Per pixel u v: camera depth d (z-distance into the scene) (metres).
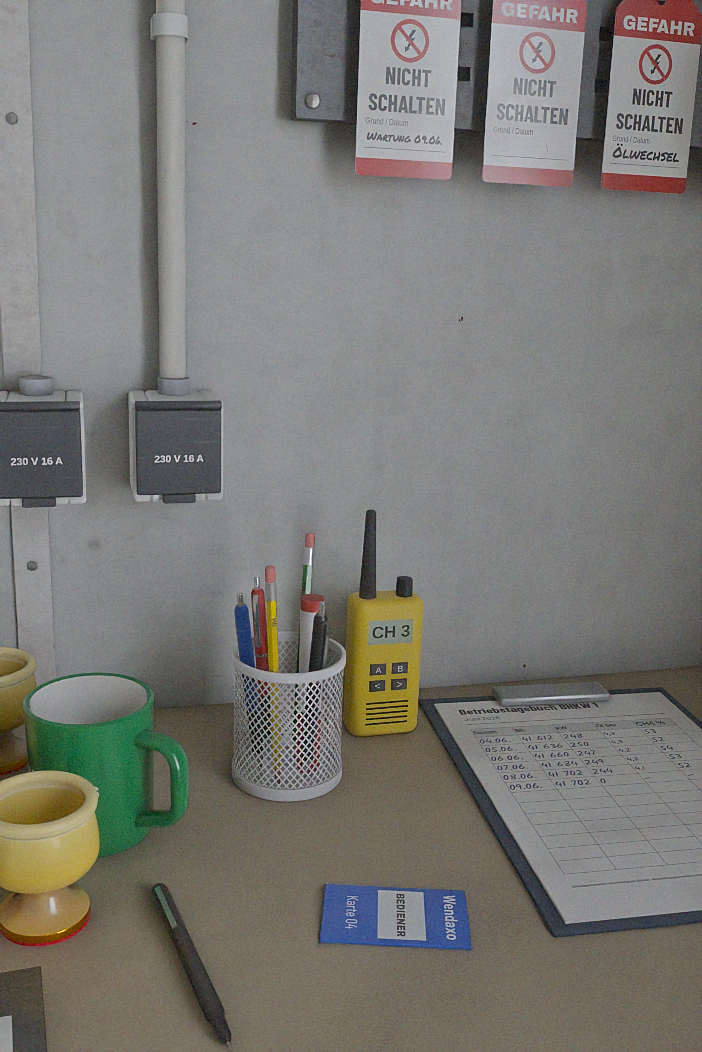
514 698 0.870
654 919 0.600
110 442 0.792
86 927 0.580
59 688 0.679
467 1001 0.533
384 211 0.797
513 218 0.825
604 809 0.715
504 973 0.555
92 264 0.754
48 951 0.559
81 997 0.526
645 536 0.937
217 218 0.767
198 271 0.774
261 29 0.739
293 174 0.773
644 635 0.966
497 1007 0.530
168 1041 0.499
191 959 0.544
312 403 0.824
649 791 0.742
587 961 0.567
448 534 0.886
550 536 0.912
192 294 0.778
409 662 0.809
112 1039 0.498
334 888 0.621
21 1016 0.492
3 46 0.697
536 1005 0.532
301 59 0.731
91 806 0.561
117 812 0.639
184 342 0.763
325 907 0.603
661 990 0.545
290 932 0.583
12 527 0.788
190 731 0.820
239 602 0.709
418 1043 0.503
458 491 0.878
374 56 0.729
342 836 0.681
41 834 0.537
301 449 0.833
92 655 0.835
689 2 0.776
